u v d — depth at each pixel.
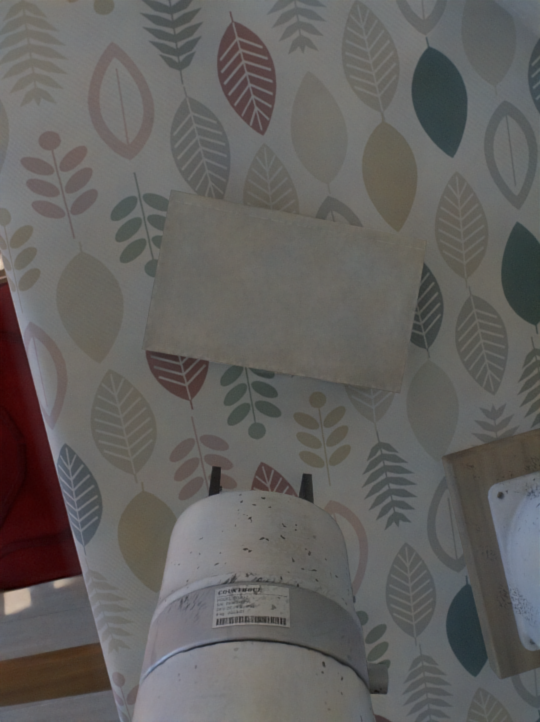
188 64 0.391
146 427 0.410
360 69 0.401
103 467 0.409
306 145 0.402
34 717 1.227
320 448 0.424
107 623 0.422
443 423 0.430
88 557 0.417
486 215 0.418
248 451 0.419
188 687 0.167
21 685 0.556
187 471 0.416
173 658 0.178
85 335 0.400
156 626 0.198
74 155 0.388
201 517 0.235
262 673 0.166
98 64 0.385
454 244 0.418
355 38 0.398
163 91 0.391
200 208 0.385
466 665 0.450
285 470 0.423
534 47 0.409
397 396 0.425
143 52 0.387
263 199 0.403
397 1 0.398
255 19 0.392
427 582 0.441
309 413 0.421
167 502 0.417
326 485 0.427
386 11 0.398
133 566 0.418
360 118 0.404
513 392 0.432
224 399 0.414
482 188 0.416
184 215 0.383
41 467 0.703
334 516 0.430
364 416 0.424
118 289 0.399
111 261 0.397
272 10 0.392
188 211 0.384
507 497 0.416
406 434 0.428
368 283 0.396
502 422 0.434
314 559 0.220
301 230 0.391
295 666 0.169
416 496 0.434
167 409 0.411
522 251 0.423
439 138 0.410
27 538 0.711
